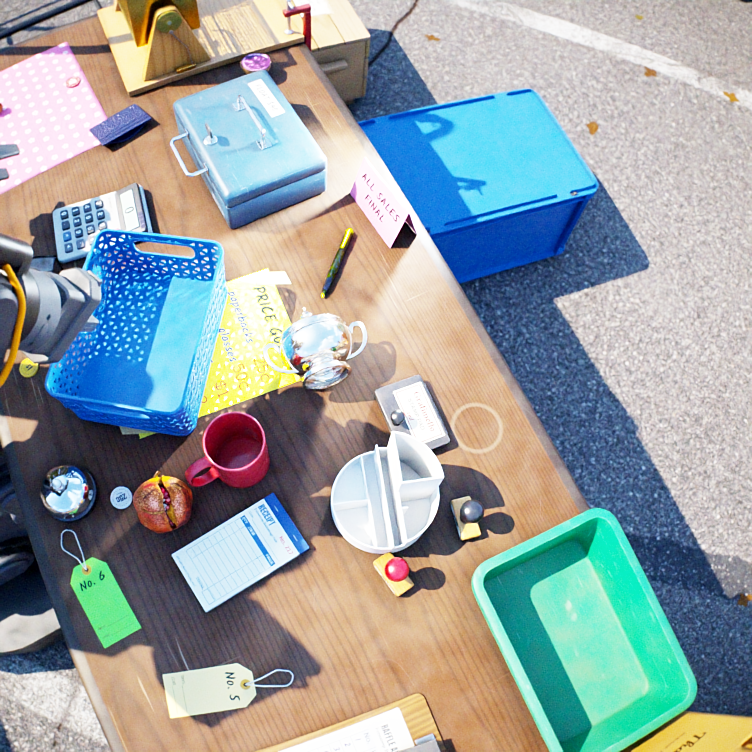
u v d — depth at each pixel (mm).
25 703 1452
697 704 1567
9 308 572
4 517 1190
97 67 1264
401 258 1132
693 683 801
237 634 889
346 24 1970
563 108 2297
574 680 890
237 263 1106
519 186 1740
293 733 844
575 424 1842
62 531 920
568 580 945
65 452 965
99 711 830
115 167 1166
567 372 1899
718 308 2027
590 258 2054
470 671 893
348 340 978
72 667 1500
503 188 1732
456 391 1049
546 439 1030
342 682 876
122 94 1237
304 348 951
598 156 2222
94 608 883
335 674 879
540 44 2427
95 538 921
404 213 1077
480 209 1700
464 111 1829
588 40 2468
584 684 889
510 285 1993
